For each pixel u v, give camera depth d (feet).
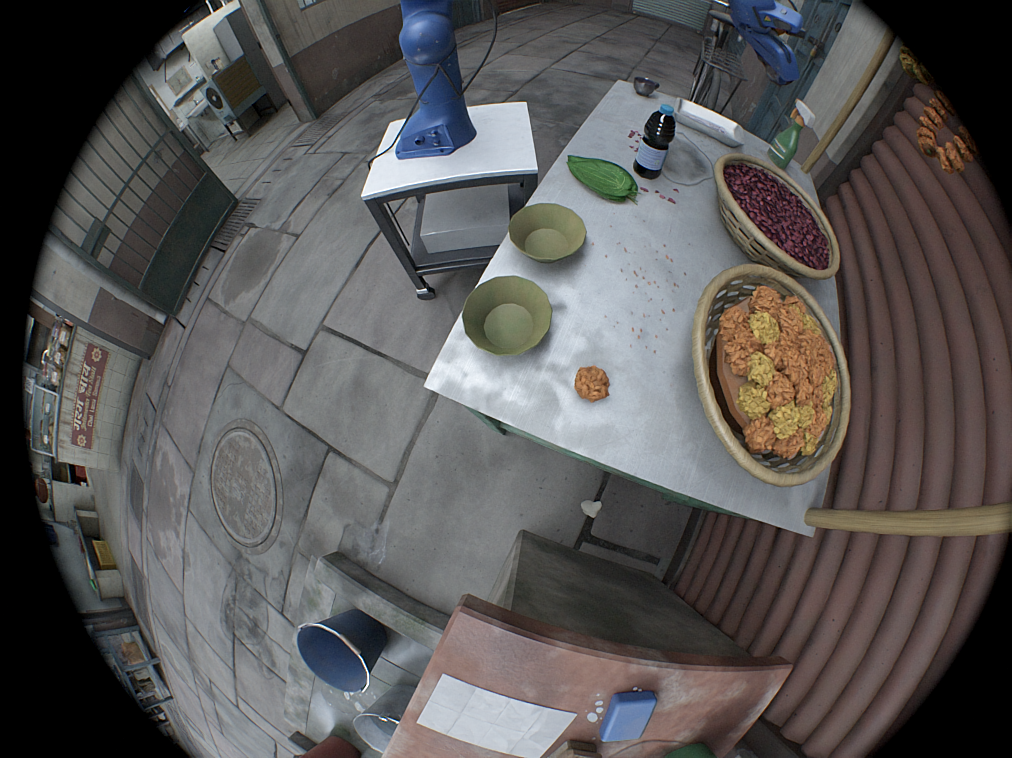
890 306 1.139
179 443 3.402
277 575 2.979
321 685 2.485
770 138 3.601
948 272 0.534
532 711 0.813
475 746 0.745
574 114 4.996
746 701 0.740
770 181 1.440
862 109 0.853
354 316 3.869
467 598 1.043
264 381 3.671
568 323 1.445
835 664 0.591
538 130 4.816
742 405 1.030
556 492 3.332
